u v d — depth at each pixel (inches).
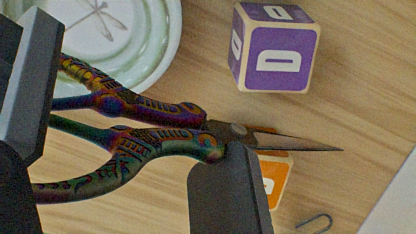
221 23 11.24
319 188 14.01
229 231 4.86
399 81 12.67
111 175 4.21
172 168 12.97
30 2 10.04
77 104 4.89
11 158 2.83
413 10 11.76
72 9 10.28
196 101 12.11
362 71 12.37
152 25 10.59
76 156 12.38
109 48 10.79
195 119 5.53
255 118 12.59
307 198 14.13
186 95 12.00
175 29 10.20
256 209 4.79
